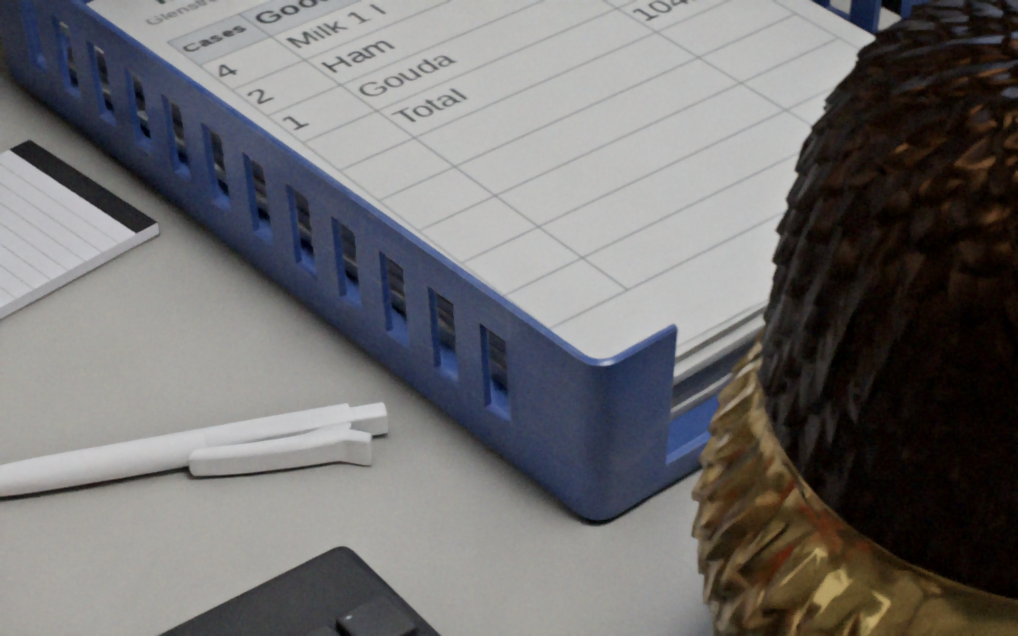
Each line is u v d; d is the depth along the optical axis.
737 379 0.547
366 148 0.801
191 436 0.715
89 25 0.821
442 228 0.762
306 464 0.714
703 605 0.657
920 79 0.470
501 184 0.779
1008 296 0.436
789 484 0.501
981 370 0.442
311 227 0.748
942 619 0.471
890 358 0.455
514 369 0.679
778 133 0.792
